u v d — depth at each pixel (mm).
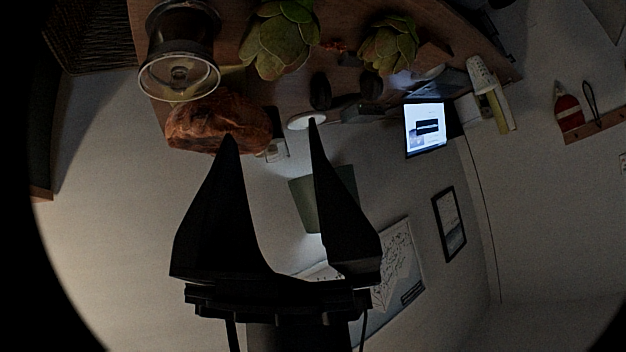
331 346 73
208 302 62
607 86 703
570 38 848
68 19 248
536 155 1125
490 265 1364
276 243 657
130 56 478
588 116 828
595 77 761
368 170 995
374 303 756
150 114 534
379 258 75
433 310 935
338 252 76
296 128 766
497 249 1331
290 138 822
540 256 1054
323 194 92
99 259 297
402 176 1116
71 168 313
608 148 725
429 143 915
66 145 313
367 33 364
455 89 877
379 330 706
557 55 942
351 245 77
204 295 69
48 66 232
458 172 1493
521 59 1141
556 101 992
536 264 1069
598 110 770
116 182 411
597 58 729
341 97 642
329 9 294
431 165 1305
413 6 330
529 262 1115
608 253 641
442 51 449
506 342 815
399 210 1026
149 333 298
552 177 1036
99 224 336
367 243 77
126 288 320
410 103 839
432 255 1063
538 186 1113
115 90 465
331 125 956
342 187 94
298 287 92
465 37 475
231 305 62
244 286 69
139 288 347
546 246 1029
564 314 713
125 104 482
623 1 148
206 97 290
